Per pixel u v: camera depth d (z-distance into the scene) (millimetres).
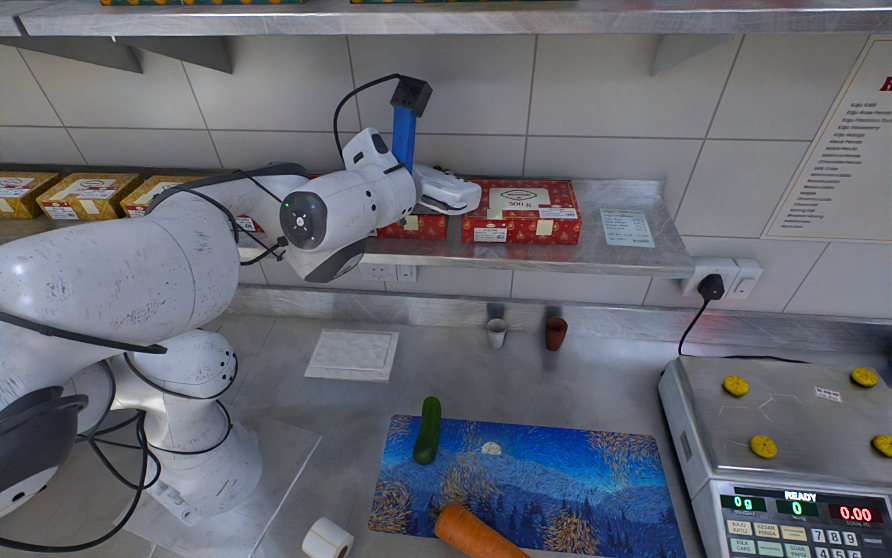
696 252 914
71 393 450
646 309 1018
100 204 800
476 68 725
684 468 816
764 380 839
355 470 860
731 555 676
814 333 1007
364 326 1140
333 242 531
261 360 1067
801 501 702
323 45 727
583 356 1049
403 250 733
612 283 993
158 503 814
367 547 759
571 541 755
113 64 730
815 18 422
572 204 733
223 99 807
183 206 425
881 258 877
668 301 1010
